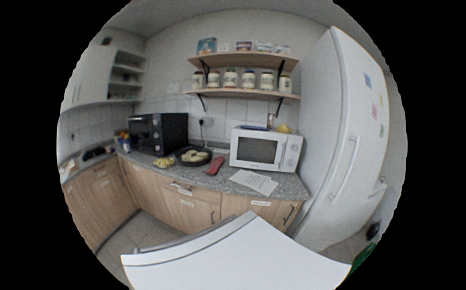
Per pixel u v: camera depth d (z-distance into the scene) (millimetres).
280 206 525
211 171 607
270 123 780
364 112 239
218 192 573
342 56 206
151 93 1130
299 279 107
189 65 953
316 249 518
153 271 110
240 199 558
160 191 701
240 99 958
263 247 263
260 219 391
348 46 155
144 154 770
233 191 504
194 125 1114
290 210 521
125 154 702
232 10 645
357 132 276
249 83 742
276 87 870
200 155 800
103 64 348
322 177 434
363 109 238
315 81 516
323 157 454
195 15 708
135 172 735
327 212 402
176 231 905
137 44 802
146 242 626
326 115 441
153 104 1154
